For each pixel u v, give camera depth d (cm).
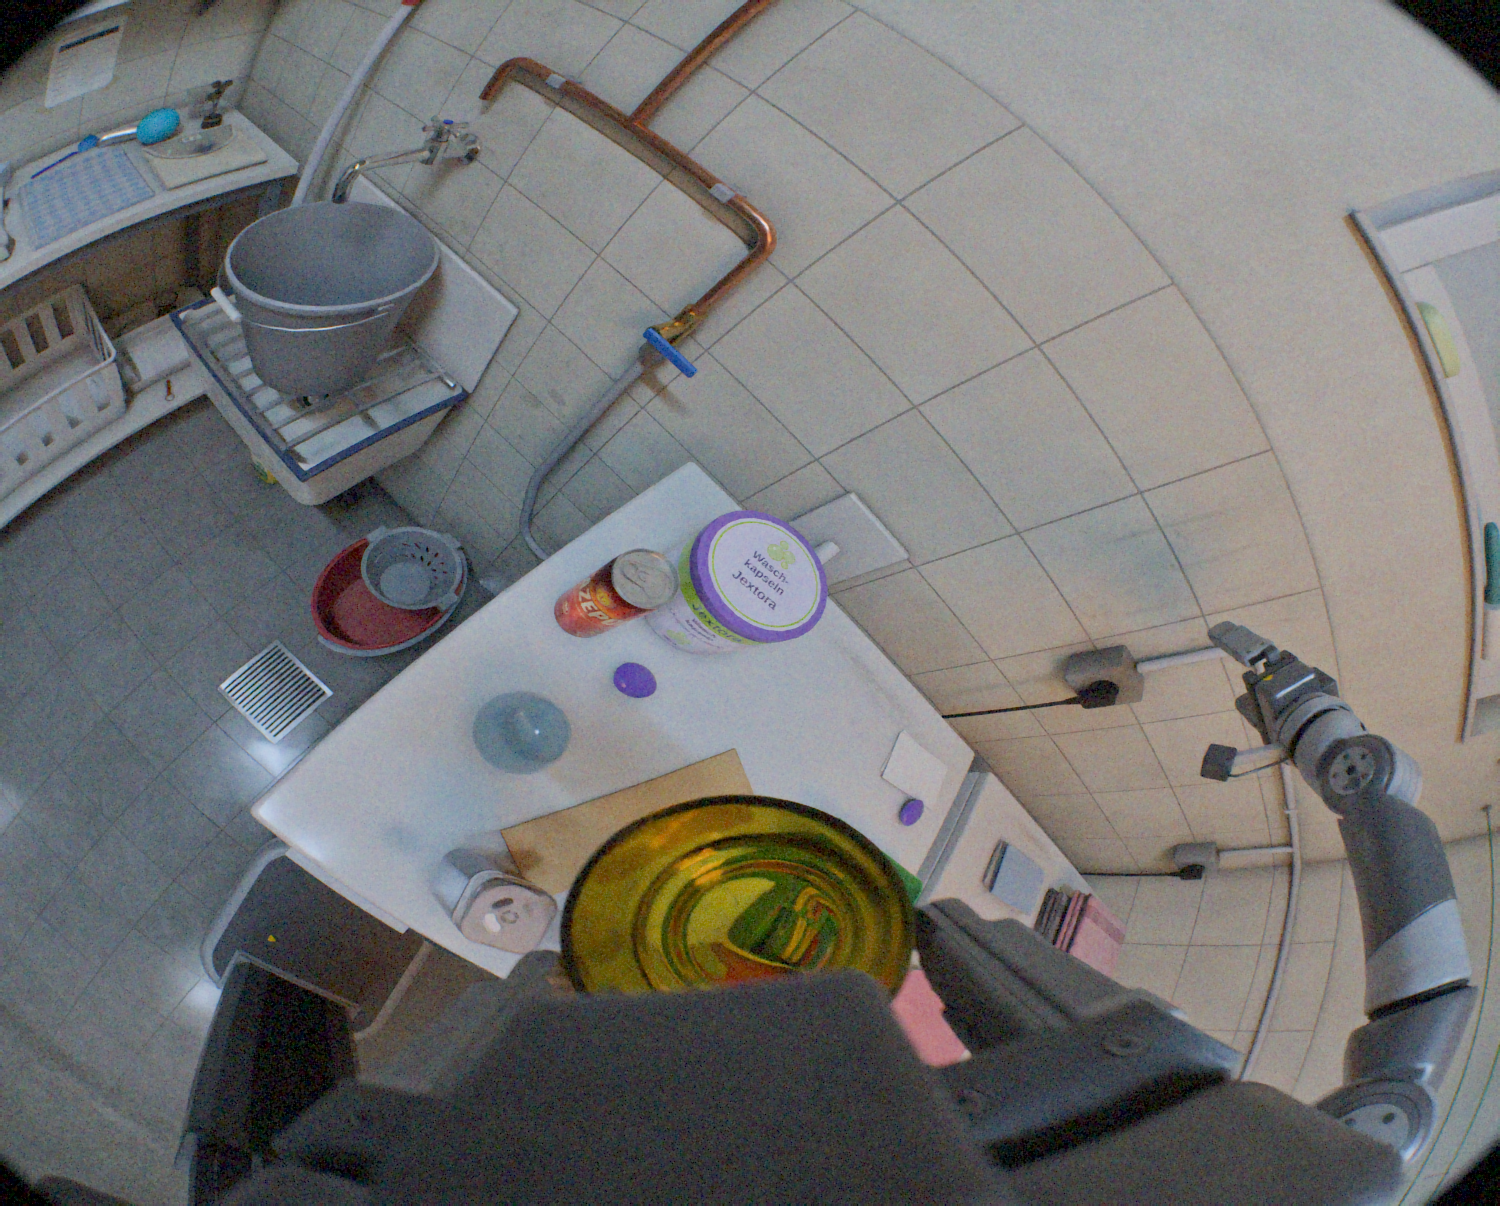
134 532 91.2
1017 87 25.7
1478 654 32.1
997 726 88.3
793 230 46.6
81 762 71.9
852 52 27.9
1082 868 108.9
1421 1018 7.4
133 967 61.1
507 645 46.0
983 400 52.2
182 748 89.5
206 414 106.1
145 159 33.0
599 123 42.4
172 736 88.7
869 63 28.5
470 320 73.8
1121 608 61.2
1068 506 55.9
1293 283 27.0
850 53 28.0
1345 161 14.5
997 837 77.3
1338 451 34.6
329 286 66.2
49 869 56.8
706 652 54.8
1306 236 22.9
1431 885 13.0
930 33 23.8
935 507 65.0
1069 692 75.1
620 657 51.8
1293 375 33.0
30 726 64.6
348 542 125.7
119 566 87.7
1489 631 30.1
